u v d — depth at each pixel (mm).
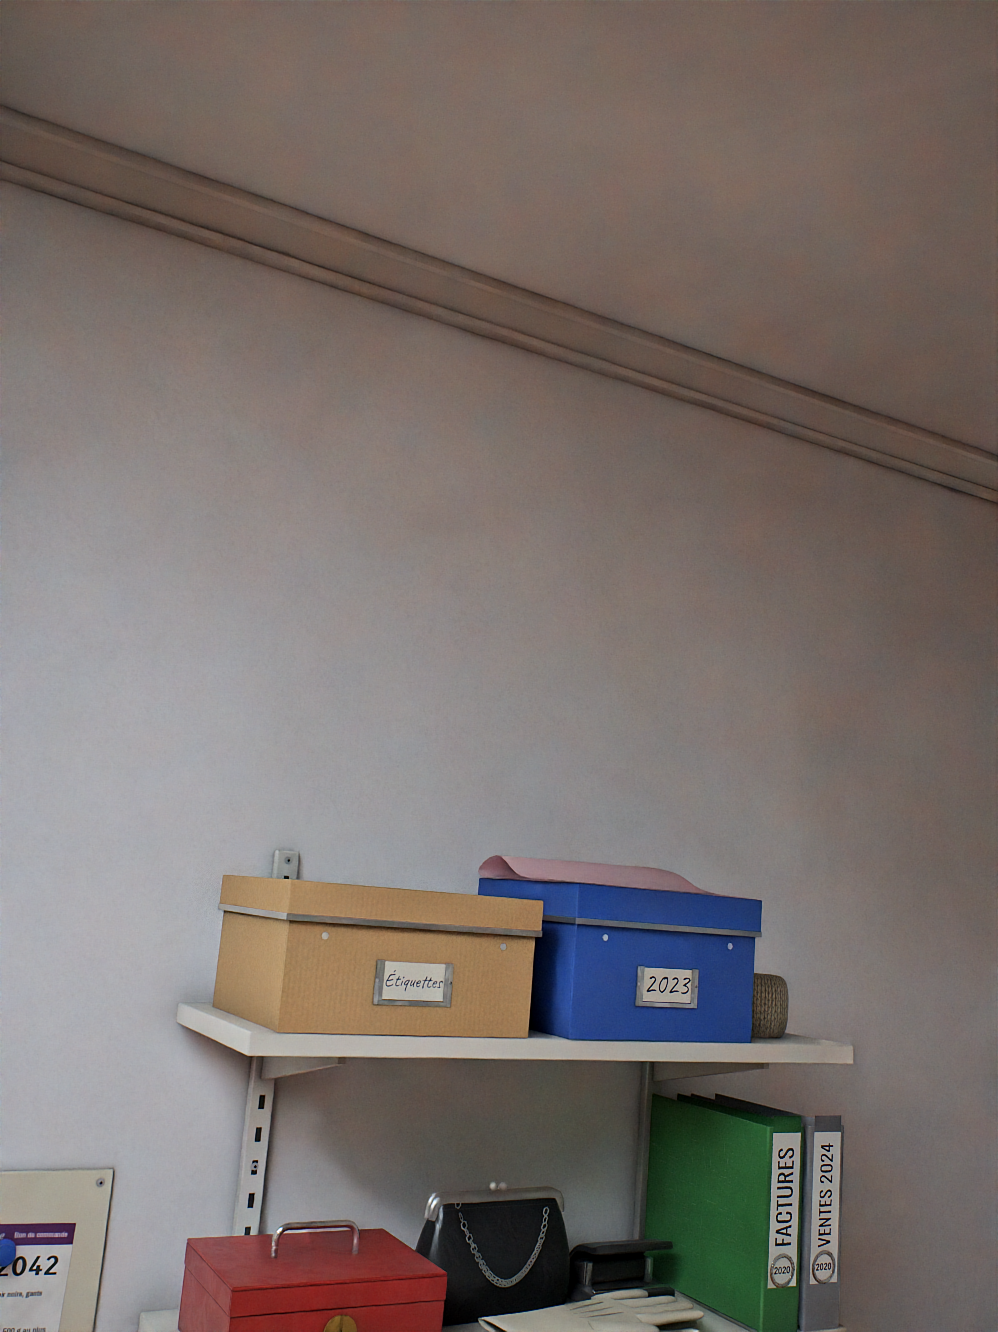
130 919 1249
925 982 1774
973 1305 1742
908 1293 1687
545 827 1498
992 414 1762
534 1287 1275
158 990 1254
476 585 1493
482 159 1255
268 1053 1058
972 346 1565
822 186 1253
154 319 1338
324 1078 1326
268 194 1351
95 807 1246
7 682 1219
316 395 1420
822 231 1334
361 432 1443
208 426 1353
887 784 1785
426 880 1413
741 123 1165
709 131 1181
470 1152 1398
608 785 1550
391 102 1176
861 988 1713
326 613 1393
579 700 1545
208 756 1308
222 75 1157
